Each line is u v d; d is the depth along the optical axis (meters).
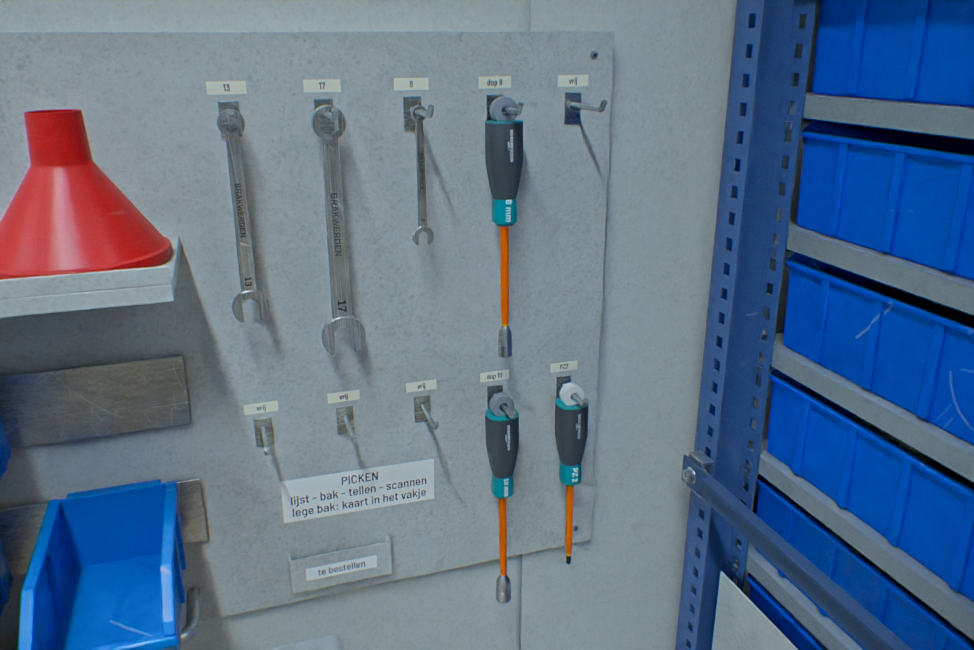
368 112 0.667
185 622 0.764
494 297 0.759
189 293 0.667
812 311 0.752
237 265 0.673
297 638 0.827
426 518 0.814
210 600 0.765
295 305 0.700
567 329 0.796
